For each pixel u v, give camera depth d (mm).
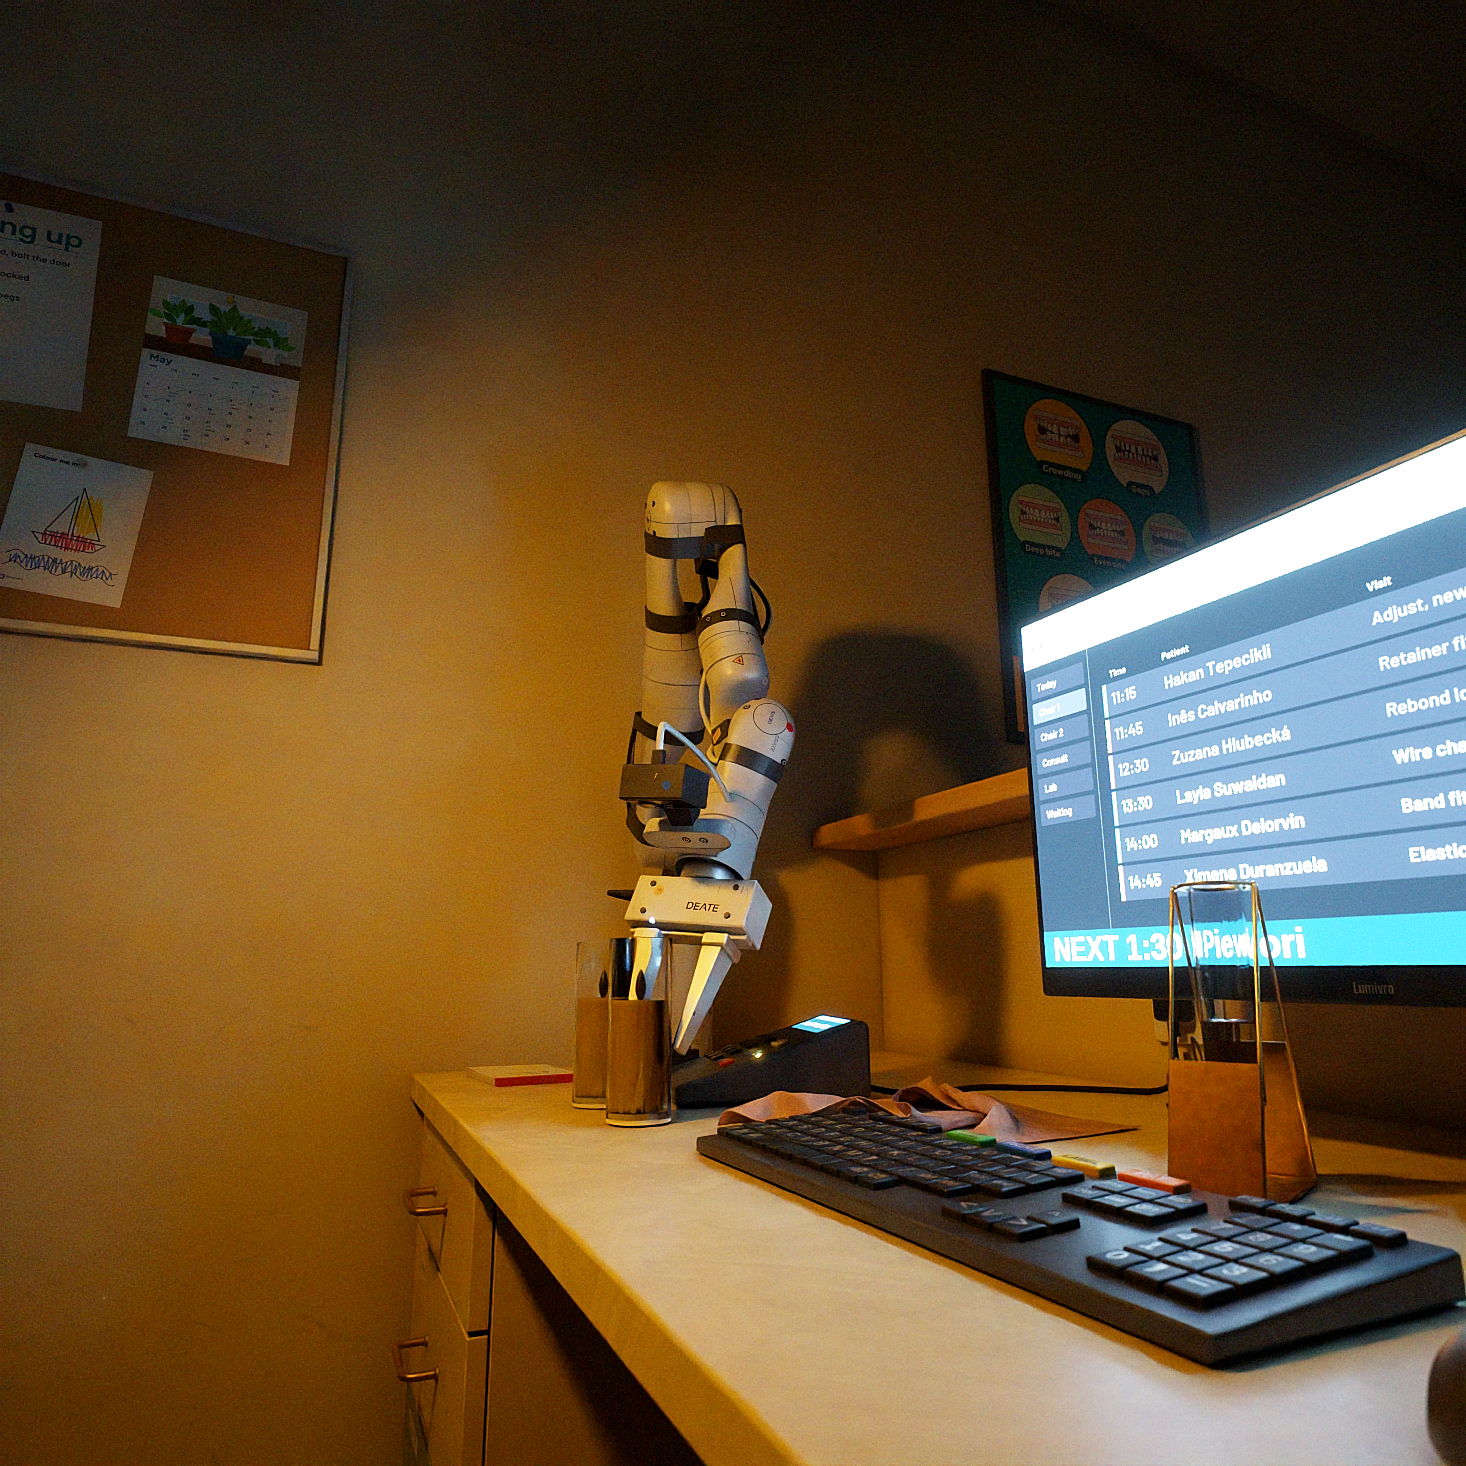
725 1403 307
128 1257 1116
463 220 1554
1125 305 2138
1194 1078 537
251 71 1468
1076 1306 369
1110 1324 359
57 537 1227
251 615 1298
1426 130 2616
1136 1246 393
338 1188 1211
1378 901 577
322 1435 1153
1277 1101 587
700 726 1269
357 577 1374
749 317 1734
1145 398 2101
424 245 1519
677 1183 601
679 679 1228
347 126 1510
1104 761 771
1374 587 596
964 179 2022
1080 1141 732
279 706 1300
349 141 1506
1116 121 2261
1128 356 2107
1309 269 2440
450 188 1557
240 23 1477
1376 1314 350
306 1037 1232
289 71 1492
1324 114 2569
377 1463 1168
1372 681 592
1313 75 2456
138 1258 1120
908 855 1519
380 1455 1171
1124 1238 417
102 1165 1125
